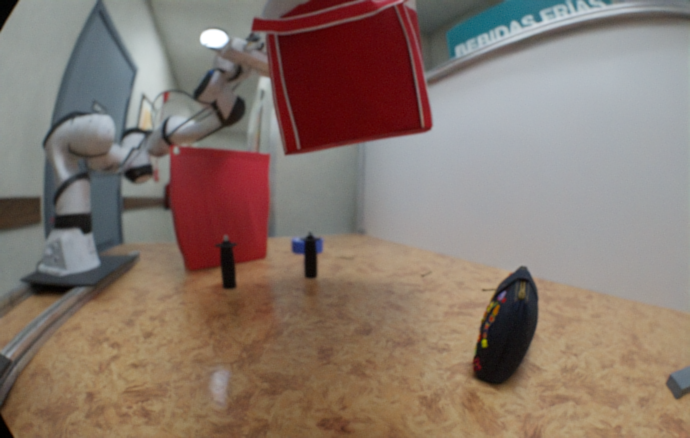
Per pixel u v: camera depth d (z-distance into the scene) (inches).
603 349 7.57
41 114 13.85
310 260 22.90
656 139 8.53
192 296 16.35
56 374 3.42
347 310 16.35
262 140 77.66
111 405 4.25
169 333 10.71
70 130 10.86
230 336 11.79
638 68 7.99
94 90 30.69
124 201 58.90
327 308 16.59
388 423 6.66
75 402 3.04
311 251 22.88
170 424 4.91
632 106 10.11
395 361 10.52
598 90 13.02
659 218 9.19
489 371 8.05
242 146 235.18
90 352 6.32
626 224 12.49
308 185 65.79
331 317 15.23
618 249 13.22
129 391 5.48
